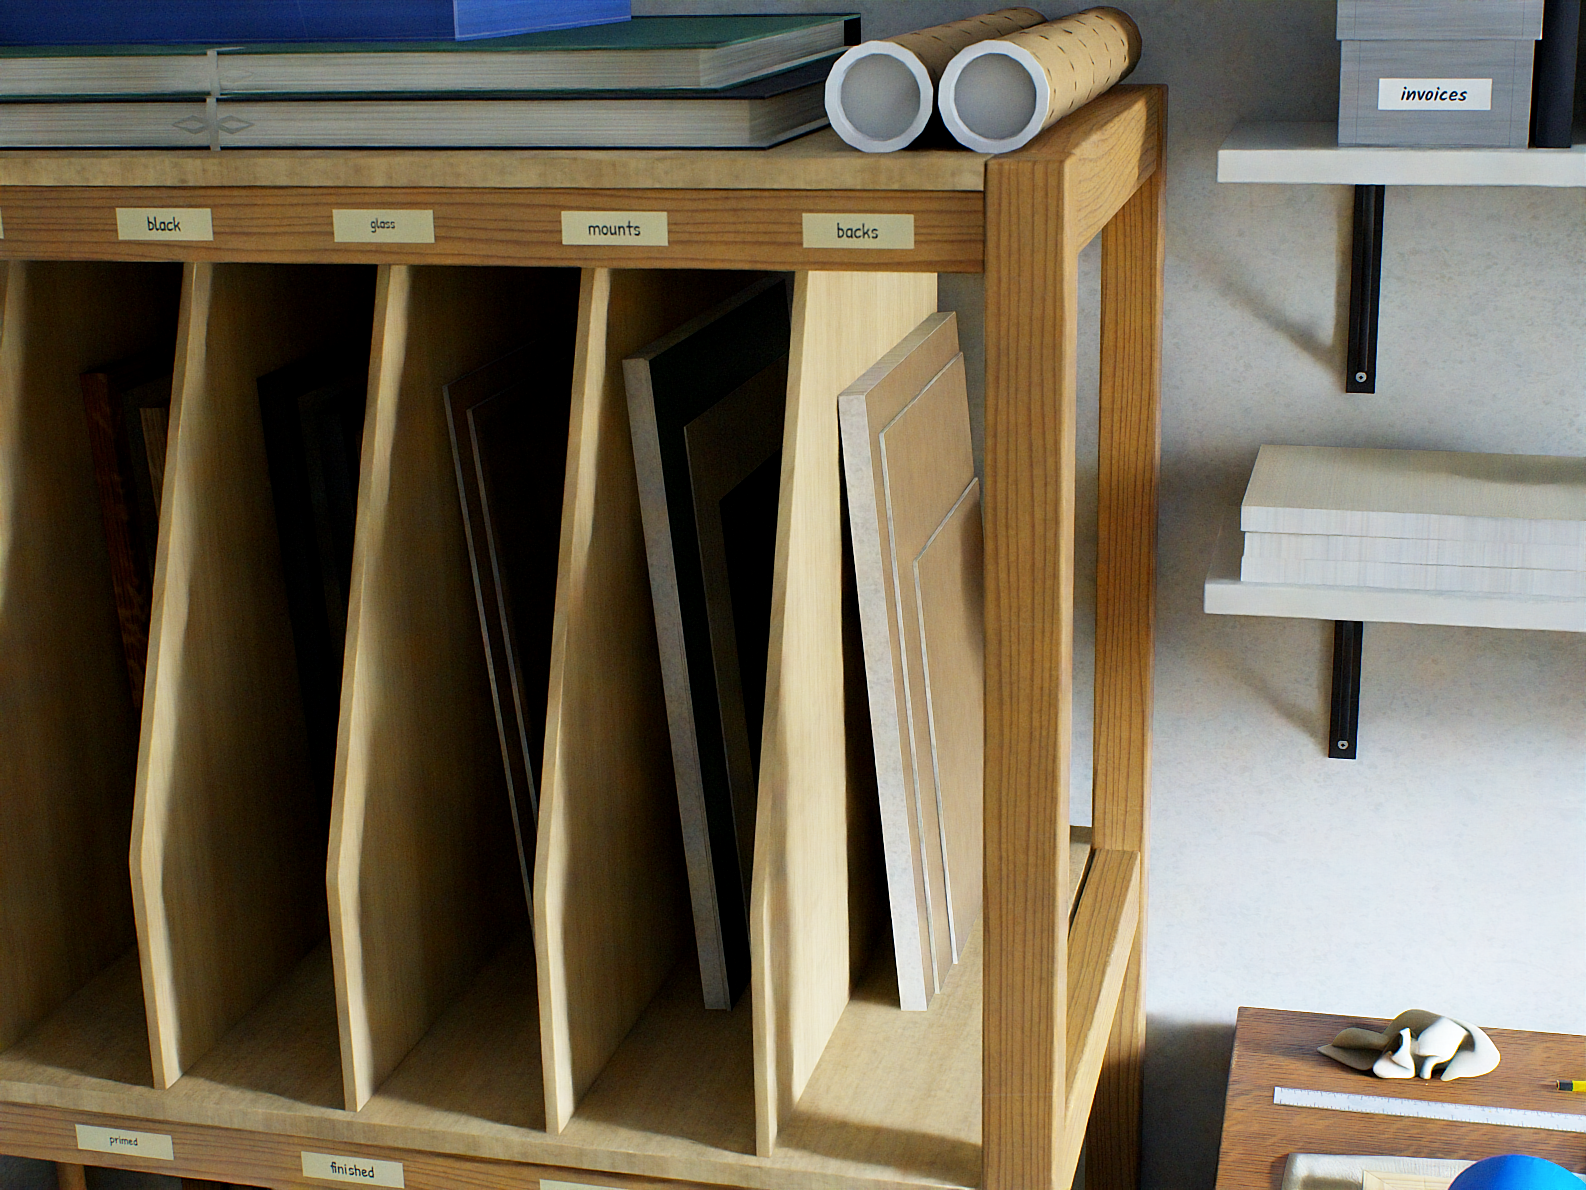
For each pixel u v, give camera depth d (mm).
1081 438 1832
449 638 1565
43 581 1561
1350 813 1865
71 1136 1508
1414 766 1842
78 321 1588
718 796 1572
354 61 1315
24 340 1524
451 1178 1445
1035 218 1185
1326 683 1840
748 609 1660
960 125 1219
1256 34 1714
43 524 1558
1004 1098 1331
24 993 1562
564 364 1726
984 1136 1341
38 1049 1545
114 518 1618
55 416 1566
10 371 1510
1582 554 1550
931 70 1231
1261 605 1600
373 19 1373
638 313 1497
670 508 1495
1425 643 1812
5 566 1516
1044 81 1201
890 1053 1518
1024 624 1247
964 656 1718
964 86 1221
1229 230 1759
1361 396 1770
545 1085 1415
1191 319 1785
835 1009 1553
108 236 1318
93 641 1628
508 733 1599
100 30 1428
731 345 1644
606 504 1453
